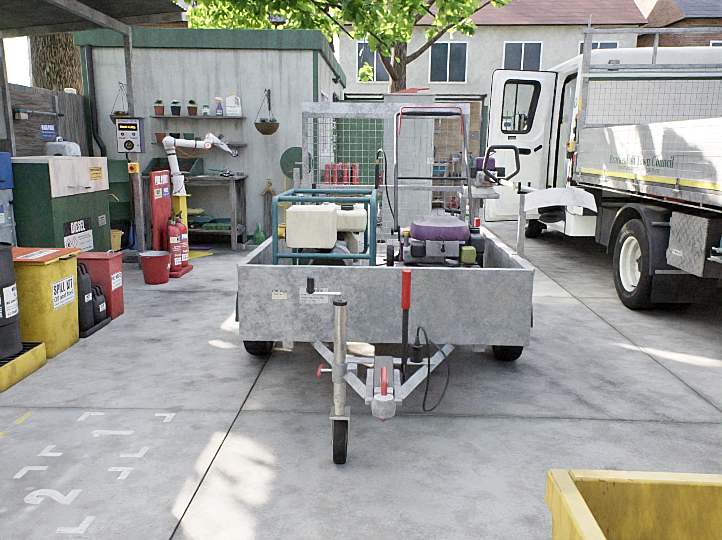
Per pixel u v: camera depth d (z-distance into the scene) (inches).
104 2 209.82
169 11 229.92
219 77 303.68
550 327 175.28
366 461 100.09
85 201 228.66
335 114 172.69
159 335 164.49
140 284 223.32
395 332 107.86
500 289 105.80
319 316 107.73
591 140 229.18
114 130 310.24
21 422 113.45
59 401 122.53
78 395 125.42
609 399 125.94
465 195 161.04
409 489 92.16
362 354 150.93
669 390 131.12
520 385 132.55
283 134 307.94
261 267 106.37
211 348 154.39
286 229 110.58
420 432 110.34
